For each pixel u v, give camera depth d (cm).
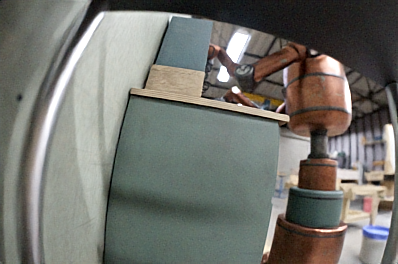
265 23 13.7
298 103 71.4
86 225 24.6
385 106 473.1
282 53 66.9
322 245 46.9
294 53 64.4
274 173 38.3
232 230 34.6
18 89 10.0
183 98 39.7
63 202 18.5
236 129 39.9
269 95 646.4
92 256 25.6
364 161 545.8
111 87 29.9
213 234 34.1
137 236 32.6
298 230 55.2
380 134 495.5
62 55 10.1
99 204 30.2
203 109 40.3
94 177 27.9
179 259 32.1
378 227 78.0
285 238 59.0
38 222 8.2
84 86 21.3
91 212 26.7
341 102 58.9
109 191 35.1
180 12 14.2
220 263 32.5
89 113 24.0
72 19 14.5
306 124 69.2
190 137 38.6
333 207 53.4
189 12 14.1
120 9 13.9
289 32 14.0
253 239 34.4
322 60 64.9
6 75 8.3
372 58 12.4
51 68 9.7
